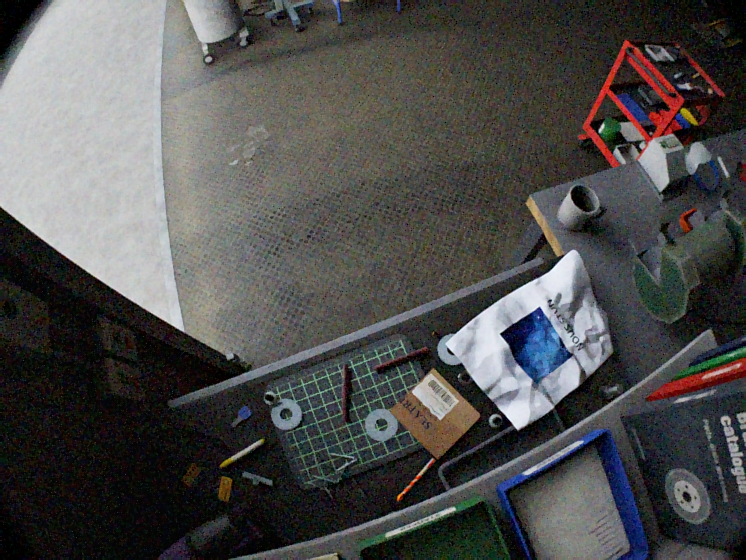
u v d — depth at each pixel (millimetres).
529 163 2055
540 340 739
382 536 325
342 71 2350
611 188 942
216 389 778
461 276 1828
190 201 2019
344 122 2175
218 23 2214
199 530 432
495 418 689
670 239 624
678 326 802
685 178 964
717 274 635
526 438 686
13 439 387
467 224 1922
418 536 334
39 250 553
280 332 1753
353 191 2001
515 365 727
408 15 2610
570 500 336
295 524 642
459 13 2629
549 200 927
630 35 2671
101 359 709
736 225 638
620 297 834
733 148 1033
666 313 666
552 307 761
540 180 2015
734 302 816
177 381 1160
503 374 706
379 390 728
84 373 678
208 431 704
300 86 2309
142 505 675
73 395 609
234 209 1987
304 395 727
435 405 712
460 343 749
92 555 434
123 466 680
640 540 298
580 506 333
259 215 1967
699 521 241
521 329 756
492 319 755
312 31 2553
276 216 1962
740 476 188
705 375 289
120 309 844
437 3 2691
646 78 1382
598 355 736
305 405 720
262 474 676
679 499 275
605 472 346
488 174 2027
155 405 953
